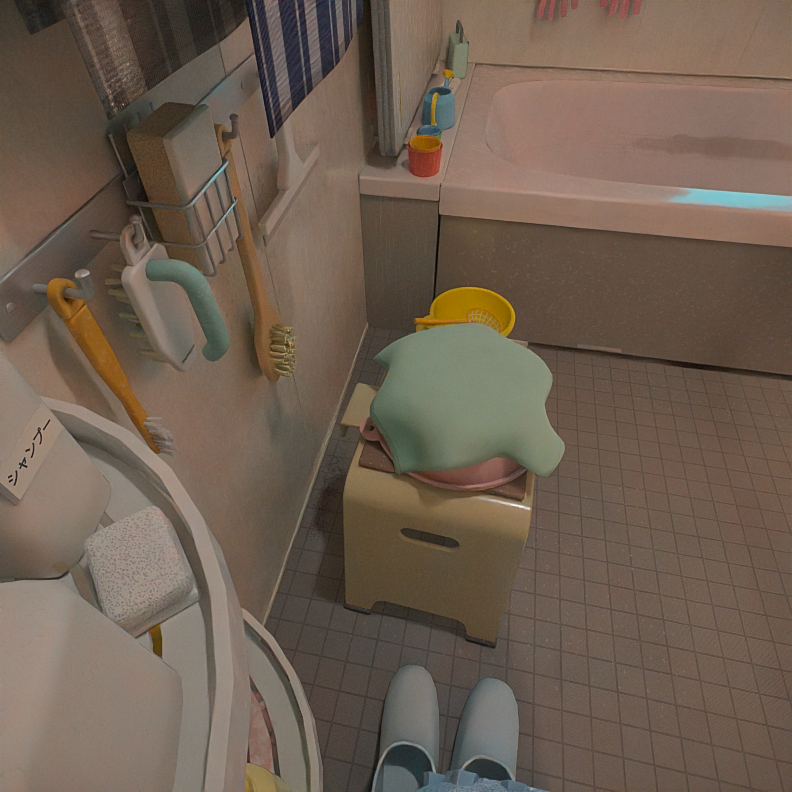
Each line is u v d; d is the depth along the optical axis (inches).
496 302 48.73
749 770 33.14
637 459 48.51
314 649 37.77
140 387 19.92
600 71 63.56
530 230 47.99
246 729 10.45
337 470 47.81
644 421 51.47
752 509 45.10
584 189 45.15
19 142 13.49
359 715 35.07
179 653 11.22
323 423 47.77
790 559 42.17
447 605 35.50
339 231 43.78
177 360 19.04
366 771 33.08
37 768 6.01
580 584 40.83
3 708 5.97
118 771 7.73
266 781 17.97
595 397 53.55
